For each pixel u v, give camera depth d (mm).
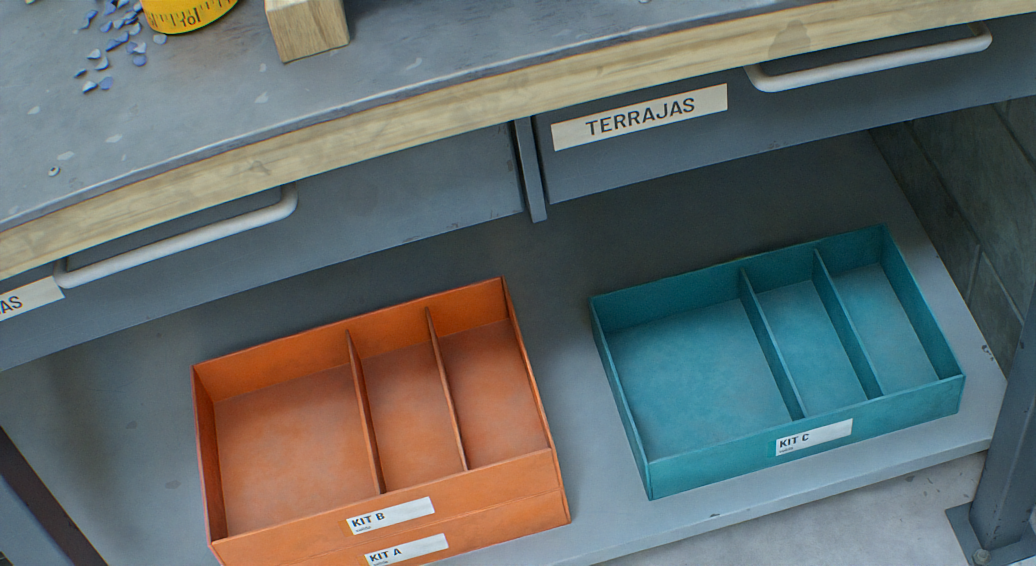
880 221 1518
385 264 1517
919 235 1504
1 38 721
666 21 669
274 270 793
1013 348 1448
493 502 1243
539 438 1287
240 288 795
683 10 673
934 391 1316
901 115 846
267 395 1331
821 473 1337
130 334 1484
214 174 657
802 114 820
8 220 624
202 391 1291
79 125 659
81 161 642
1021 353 1204
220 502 1246
